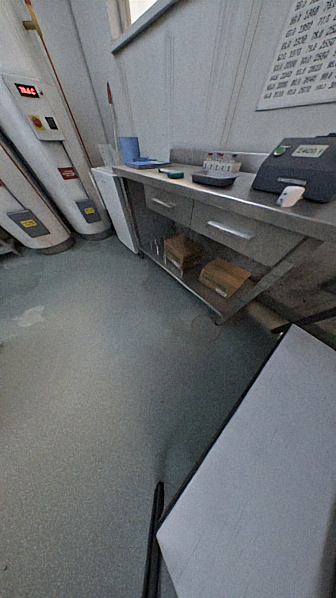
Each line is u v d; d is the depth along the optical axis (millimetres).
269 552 353
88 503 516
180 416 681
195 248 1066
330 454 465
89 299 1180
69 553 453
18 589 417
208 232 564
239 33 522
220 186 487
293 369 639
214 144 791
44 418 673
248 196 404
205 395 738
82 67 1213
